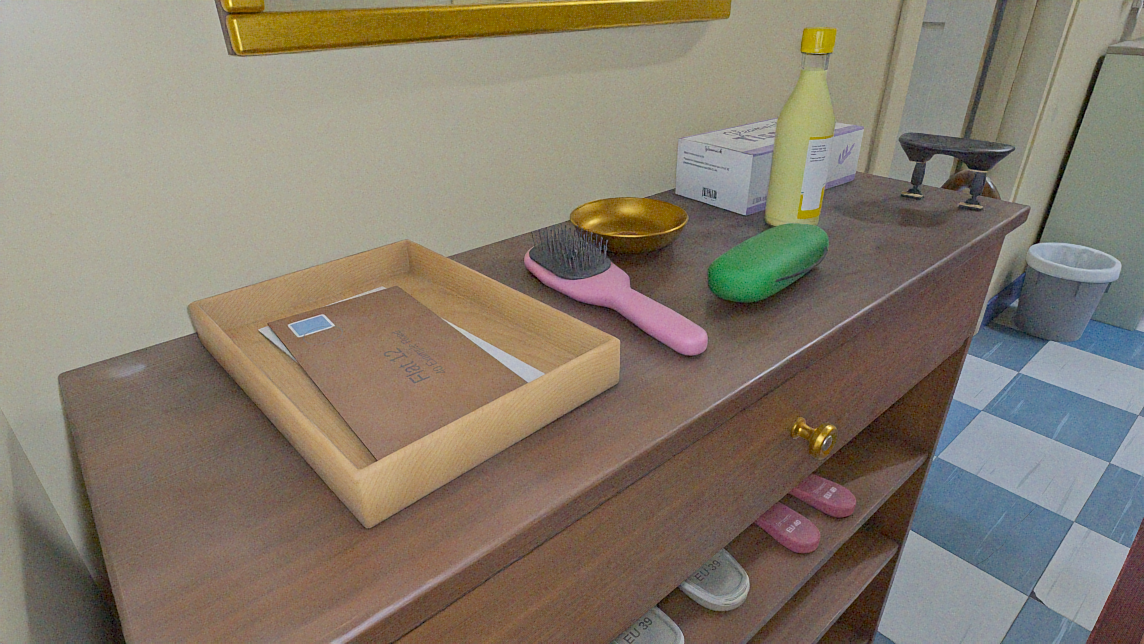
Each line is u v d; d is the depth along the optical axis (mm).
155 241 484
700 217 734
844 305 532
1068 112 2033
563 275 552
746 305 534
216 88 475
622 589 438
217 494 345
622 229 686
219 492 346
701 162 763
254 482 353
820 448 515
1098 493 1517
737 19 833
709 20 799
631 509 408
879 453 921
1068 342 2139
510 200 692
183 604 283
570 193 746
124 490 349
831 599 925
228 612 279
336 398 407
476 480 351
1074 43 1822
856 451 926
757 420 487
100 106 434
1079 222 2215
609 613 438
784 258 528
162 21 440
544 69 662
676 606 701
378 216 597
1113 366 2005
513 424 370
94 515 334
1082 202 2191
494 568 316
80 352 477
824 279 578
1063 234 2262
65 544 484
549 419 393
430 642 323
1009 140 1881
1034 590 1281
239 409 414
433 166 617
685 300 544
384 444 365
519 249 655
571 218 640
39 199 430
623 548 419
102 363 468
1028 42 1773
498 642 362
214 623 275
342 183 563
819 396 553
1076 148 2156
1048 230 2292
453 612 326
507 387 415
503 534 317
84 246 456
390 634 284
